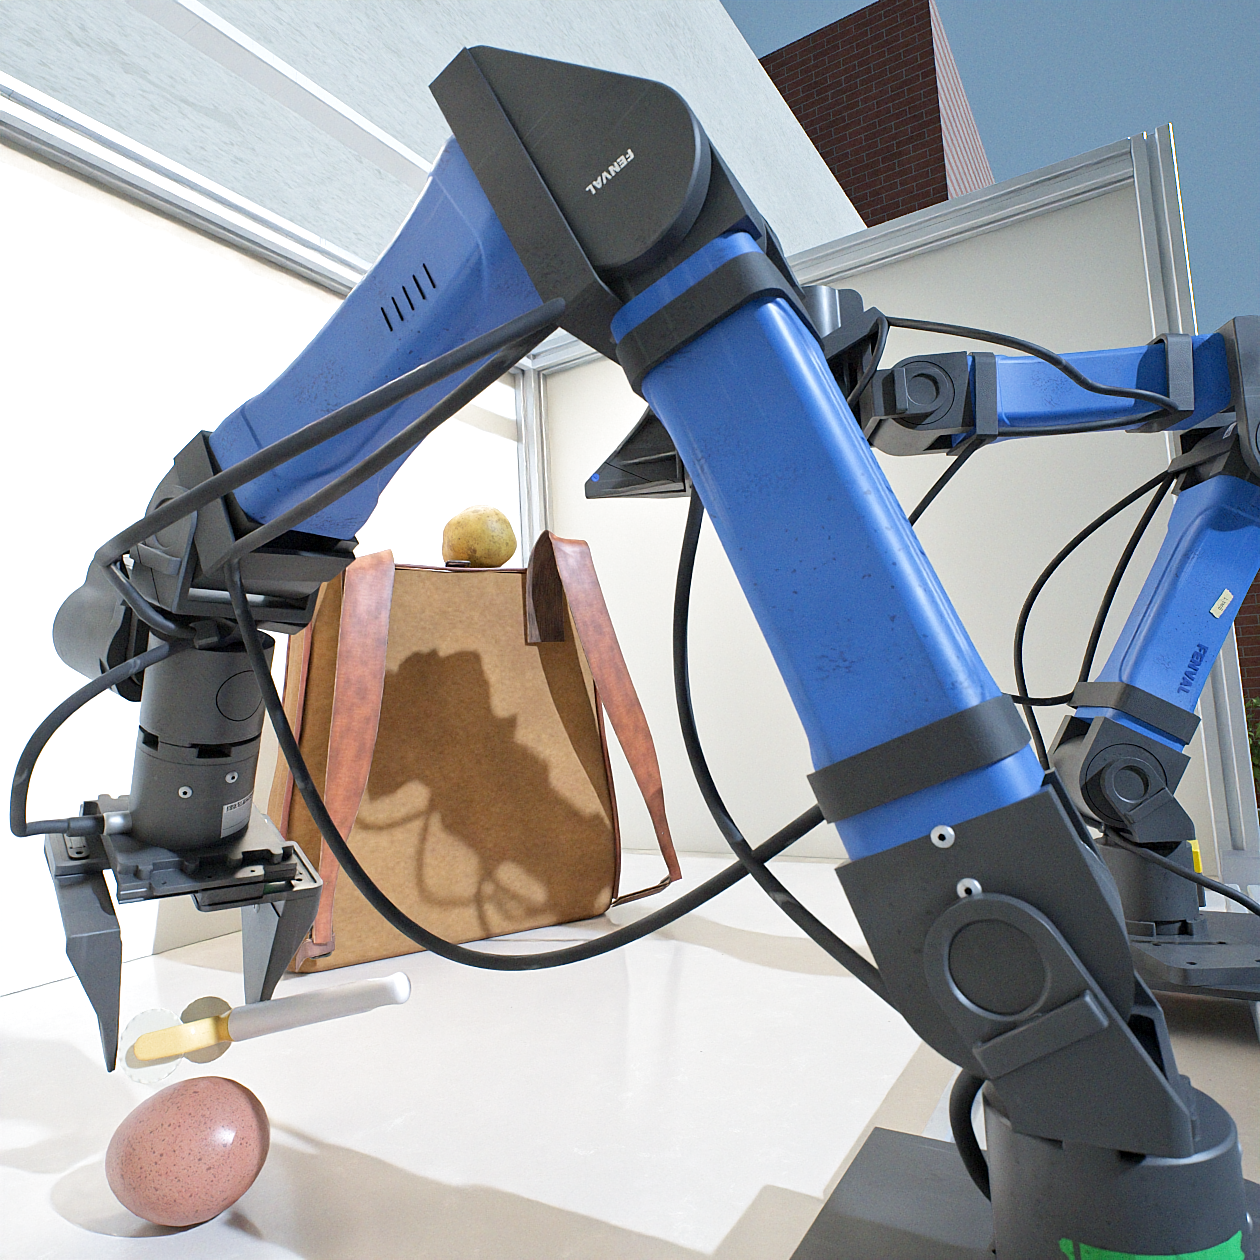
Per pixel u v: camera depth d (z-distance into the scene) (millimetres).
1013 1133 228
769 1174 398
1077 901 215
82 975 382
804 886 999
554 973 723
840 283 1195
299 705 776
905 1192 316
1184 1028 535
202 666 399
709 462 280
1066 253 1042
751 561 271
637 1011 621
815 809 311
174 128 1024
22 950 765
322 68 1231
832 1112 454
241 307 1021
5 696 773
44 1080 558
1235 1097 445
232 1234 376
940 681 240
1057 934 212
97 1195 414
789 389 268
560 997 661
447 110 311
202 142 1054
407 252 347
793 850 1192
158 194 917
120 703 858
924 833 233
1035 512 1047
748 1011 608
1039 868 219
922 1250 283
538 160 293
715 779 1262
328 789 739
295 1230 376
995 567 1068
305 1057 571
